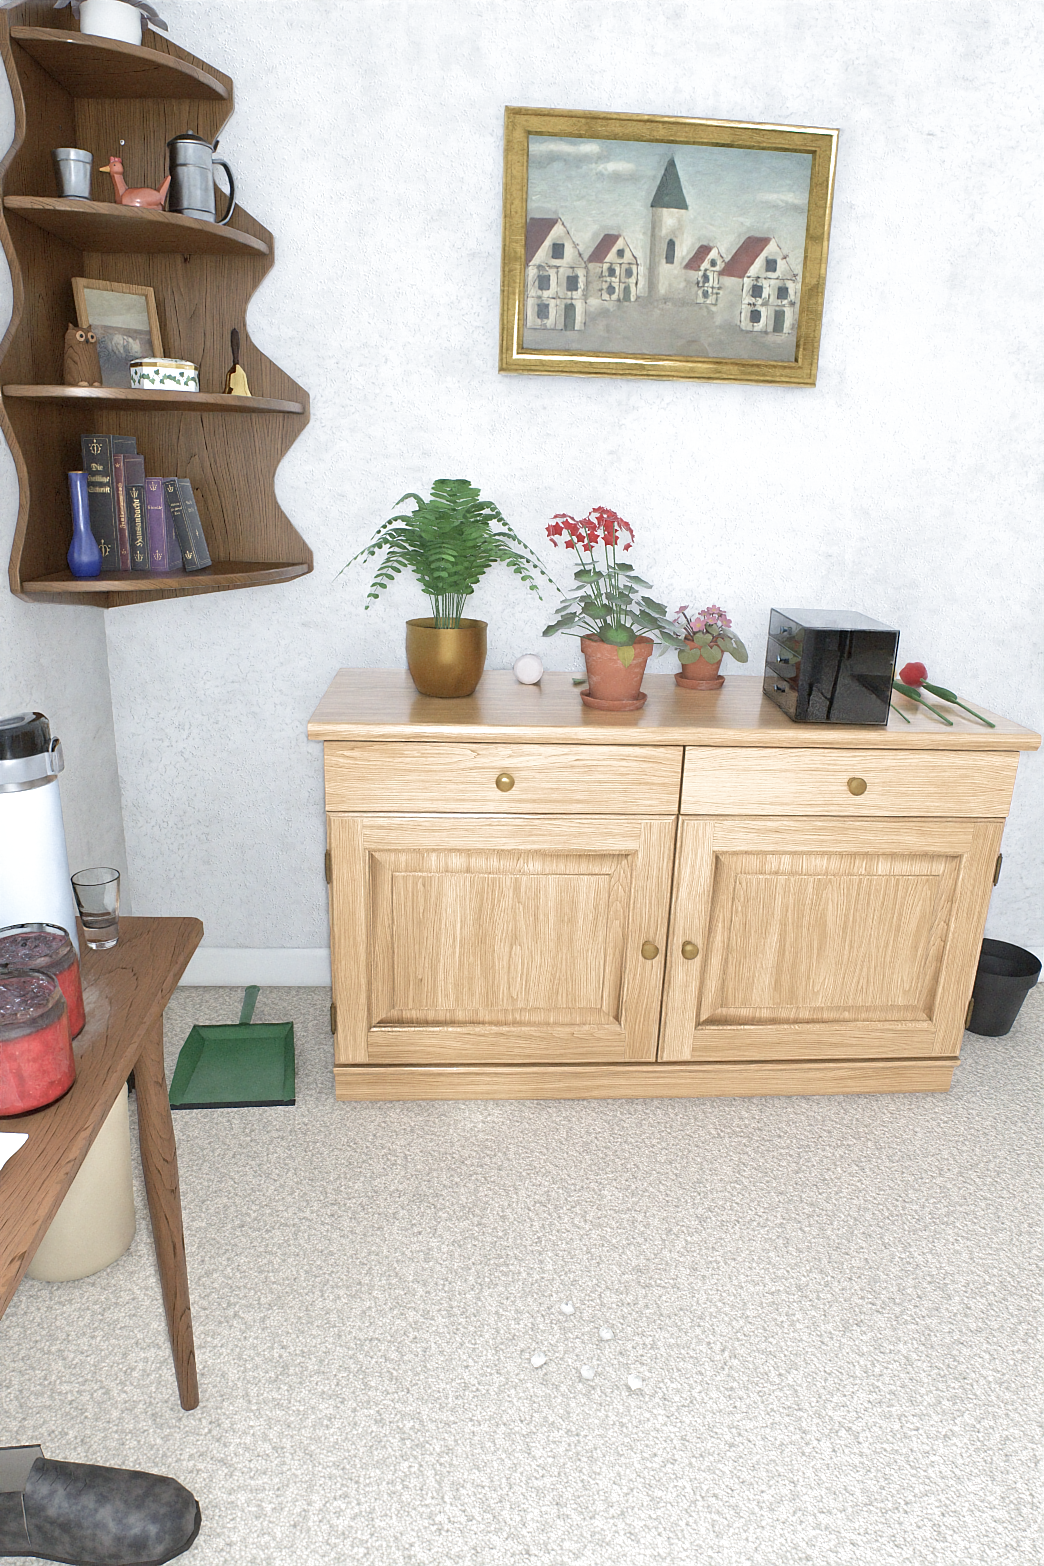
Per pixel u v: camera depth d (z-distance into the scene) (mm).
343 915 1724
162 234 1637
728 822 1713
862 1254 1518
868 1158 1741
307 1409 1232
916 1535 1088
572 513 1997
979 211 1861
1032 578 2092
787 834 1727
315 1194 1616
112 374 1740
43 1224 645
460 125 1769
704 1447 1197
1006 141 1824
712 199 1804
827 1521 1106
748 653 2107
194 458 1904
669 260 1833
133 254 1786
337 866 1695
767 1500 1131
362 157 1776
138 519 1727
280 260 1821
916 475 2012
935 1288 1451
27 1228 630
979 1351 1340
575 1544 1077
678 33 1740
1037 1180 1688
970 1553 1067
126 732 2080
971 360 1947
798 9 1737
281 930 2241
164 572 1739
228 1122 1786
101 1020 876
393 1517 1100
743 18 1738
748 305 1865
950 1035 1876
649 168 1782
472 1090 1870
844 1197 1643
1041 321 1931
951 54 1772
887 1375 1302
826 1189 1661
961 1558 1062
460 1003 1792
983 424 1987
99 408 1800
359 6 1698
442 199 1806
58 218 1524
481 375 1906
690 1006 1821
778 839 1729
